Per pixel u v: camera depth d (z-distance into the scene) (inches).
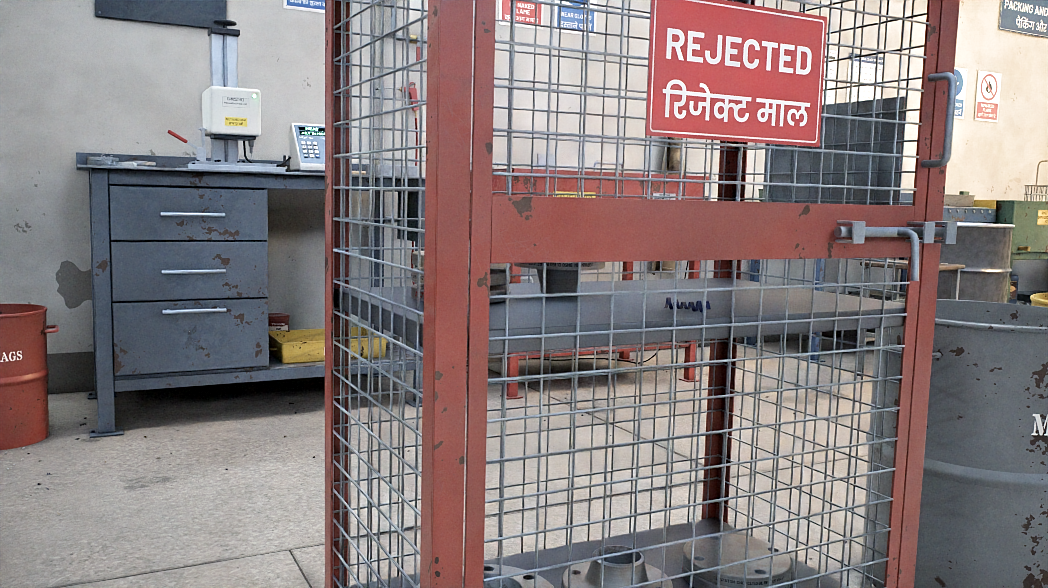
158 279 112.58
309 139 124.58
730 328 47.18
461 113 38.38
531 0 39.29
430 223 39.14
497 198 39.65
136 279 111.37
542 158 162.31
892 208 51.65
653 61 42.61
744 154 69.42
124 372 111.92
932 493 67.71
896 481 54.51
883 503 72.01
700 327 45.88
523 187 134.35
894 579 55.46
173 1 134.14
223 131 115.55
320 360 125.94
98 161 126.38
